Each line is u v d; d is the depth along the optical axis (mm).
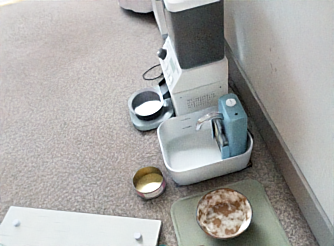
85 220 740
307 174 630
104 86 1044
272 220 687
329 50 436
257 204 714
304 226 672
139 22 1252
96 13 1343
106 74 1082
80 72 1109
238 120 665
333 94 456
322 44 449
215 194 706
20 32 1336
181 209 733
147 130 900
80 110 990
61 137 931
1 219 789
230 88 955
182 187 772
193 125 836
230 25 874
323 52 452
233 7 803
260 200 719
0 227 761
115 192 790
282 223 683
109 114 961
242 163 738
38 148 918
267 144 803
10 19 1419
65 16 1365
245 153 703
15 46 1274
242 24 771
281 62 605
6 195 832
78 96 1032
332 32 418
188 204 738
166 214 734
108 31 1244
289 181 715
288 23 533
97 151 879
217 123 736
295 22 508
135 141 882
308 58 499
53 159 884
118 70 1085
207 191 746
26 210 780
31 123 986
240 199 693
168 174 800
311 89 517
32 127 975
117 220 728
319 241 636
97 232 717
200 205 689
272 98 707
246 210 681
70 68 1132
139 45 1157
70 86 1070
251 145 714
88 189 807
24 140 945
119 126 925
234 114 673
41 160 888
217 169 730
